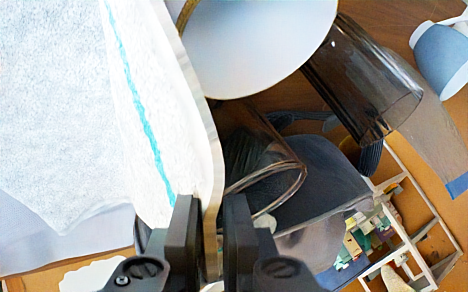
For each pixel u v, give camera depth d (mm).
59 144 214
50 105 184
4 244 245
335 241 346
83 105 196
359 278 1840
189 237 83
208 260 104
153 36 89
